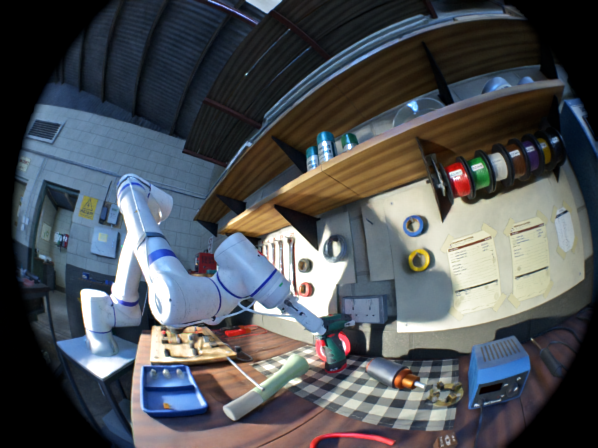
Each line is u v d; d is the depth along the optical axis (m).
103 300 0.320
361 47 0.561
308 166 0.607
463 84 0.341
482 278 0.282
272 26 0.592
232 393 0.252
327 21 0.576
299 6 0.462
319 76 0.755
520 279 0.192
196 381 0.259
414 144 0.311
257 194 1.190
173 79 1.322
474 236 0.321
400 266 0.461
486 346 0.163
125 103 1.284
